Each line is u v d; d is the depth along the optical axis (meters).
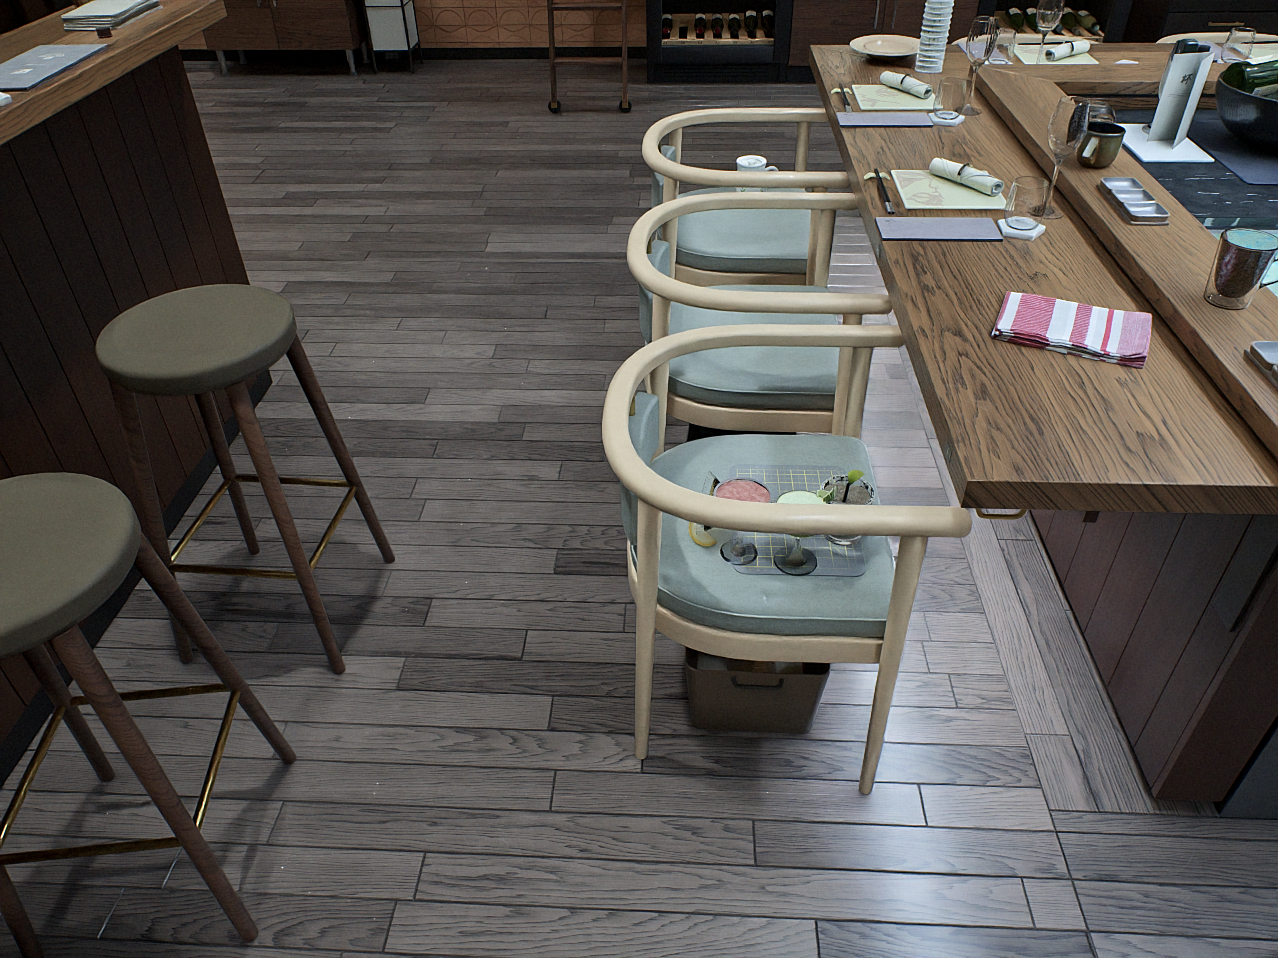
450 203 4.027
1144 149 2.288
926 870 1.611
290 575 1.847
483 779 1.770
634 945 1.519
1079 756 1.785
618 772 1.779
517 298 3.318
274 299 1.744
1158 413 1.358
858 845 1.649
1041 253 1.786
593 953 1.511
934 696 1.903
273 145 4.669
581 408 2.757
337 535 2.331
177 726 1.881
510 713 1.890
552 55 4.834
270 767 1.800
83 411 1.964
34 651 1.498
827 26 5.120
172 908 1.583
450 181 4.231
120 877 1.629
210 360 1.578
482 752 1.818
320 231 3.817
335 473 2.531
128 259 2.111
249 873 1.630
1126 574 1.783
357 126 4.881
